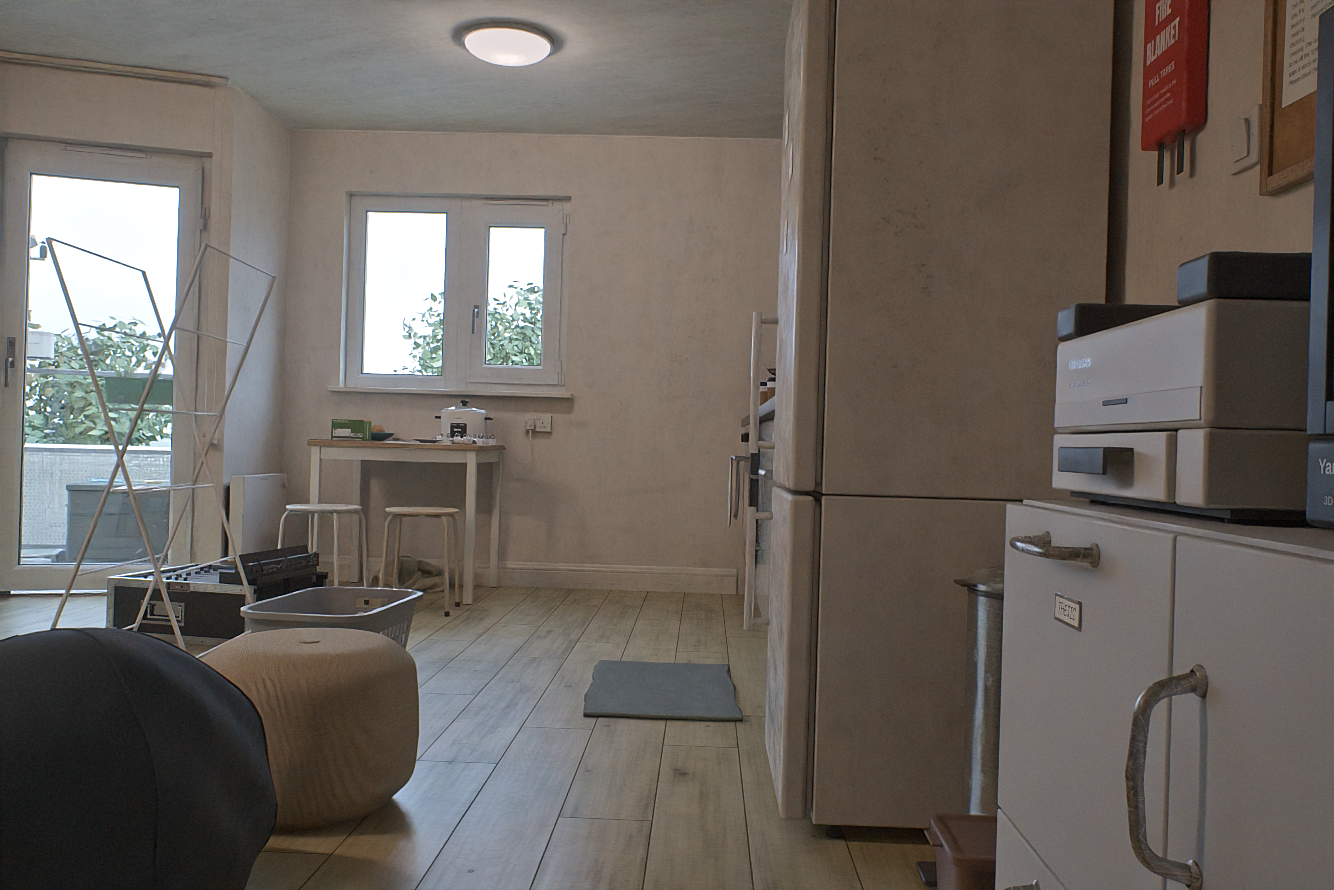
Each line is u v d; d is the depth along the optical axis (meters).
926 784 2.133
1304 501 0.815
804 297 2.144
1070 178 2.127
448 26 4.302
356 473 5.718
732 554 5.736
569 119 5.495
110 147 5.060
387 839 2.091
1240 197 1.680
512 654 3.932
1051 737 1.015
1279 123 1.541
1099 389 1.041
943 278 2.135
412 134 5.799
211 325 5.100
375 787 2.158
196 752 1.506
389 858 1.997
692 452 5.745
